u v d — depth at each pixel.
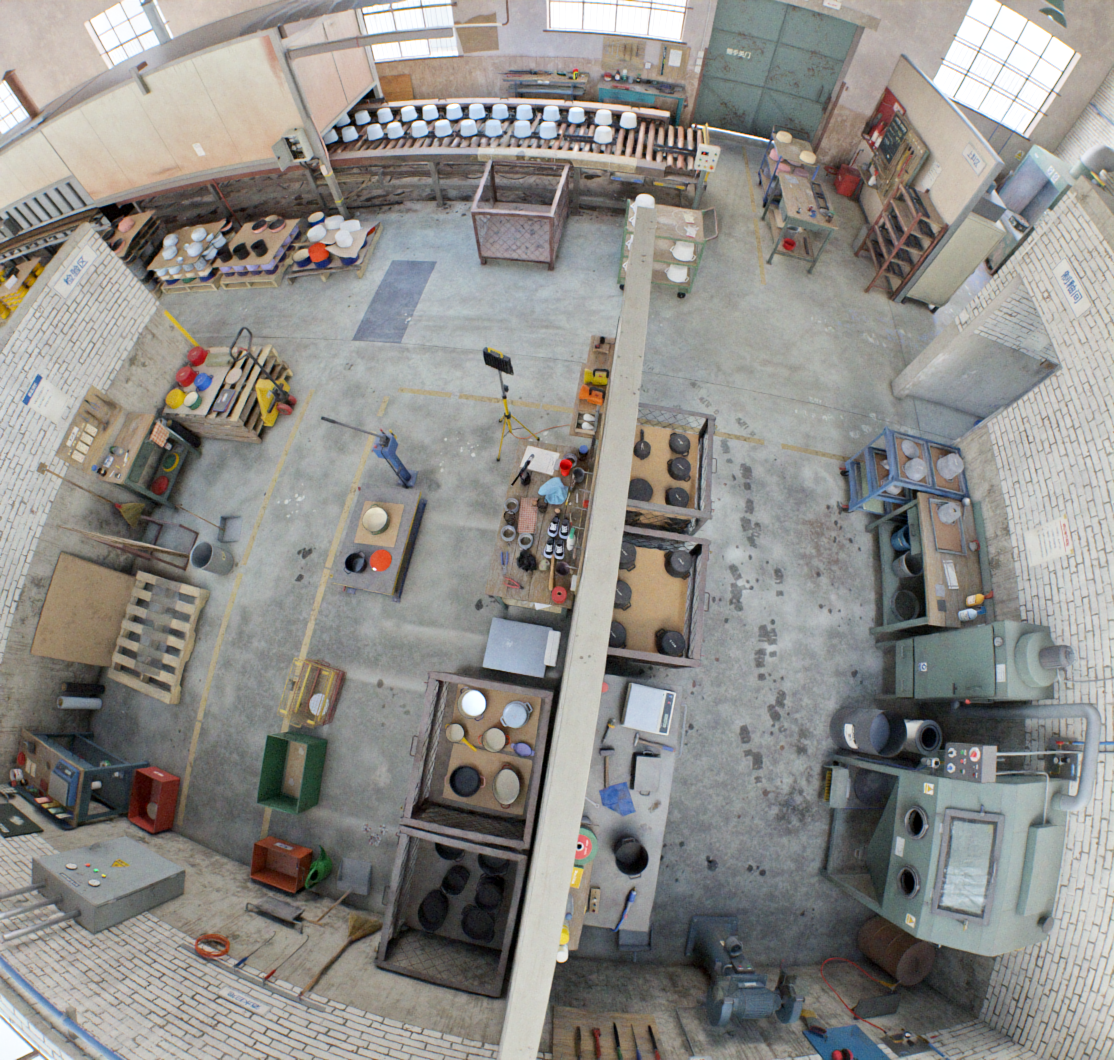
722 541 4.135
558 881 1.257
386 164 5.609
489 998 2.316
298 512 4.252
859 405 4.660
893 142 4.668
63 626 3.181
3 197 4.367
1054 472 2.473
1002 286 2.942
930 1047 1.554
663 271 4.957
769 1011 1.999
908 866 2.224
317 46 3.346
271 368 4.705
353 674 3.751
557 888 1.250
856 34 4.315
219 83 3.568
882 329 5.077
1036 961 1.524
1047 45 2.830
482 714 3.421
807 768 3.462
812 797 3.379
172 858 2.794
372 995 2.089
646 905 2.458
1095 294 1.972
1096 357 2.044
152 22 3.384
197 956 1.857
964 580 3.122
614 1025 2.125
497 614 3.927
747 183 6.096
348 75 4.554
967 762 2.064
